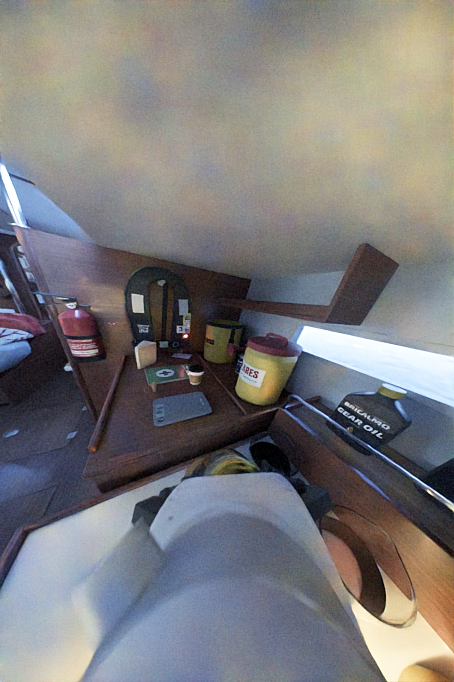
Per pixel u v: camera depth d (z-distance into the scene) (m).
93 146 0.164
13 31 0.093
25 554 0.237
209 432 0.399
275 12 0.076
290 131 0.126
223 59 0.093
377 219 0.222
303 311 0.413
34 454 0.971
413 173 0.147
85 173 0.206
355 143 0.128
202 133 0.136
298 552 0.051
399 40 0.079
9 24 0.090
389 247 0.301
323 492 0.125
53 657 0.174
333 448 0.365
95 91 0.116
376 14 0.073
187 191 0.215
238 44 0.087
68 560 0.236
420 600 0.225
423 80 0.091
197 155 0.158
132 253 0.642
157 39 0.089
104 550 0.249
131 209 0.285
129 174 0.197
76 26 0.088
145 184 0.212
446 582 0.203
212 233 0.344
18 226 0.489
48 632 0.186
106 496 0.301
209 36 0.085
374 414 0.329
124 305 0.726
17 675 0.164
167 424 0.407
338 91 0.100
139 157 0.170
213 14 0.079
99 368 0.827
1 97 0.129
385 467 0.333
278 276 0.730
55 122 0.144
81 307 0.614
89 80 0.111
